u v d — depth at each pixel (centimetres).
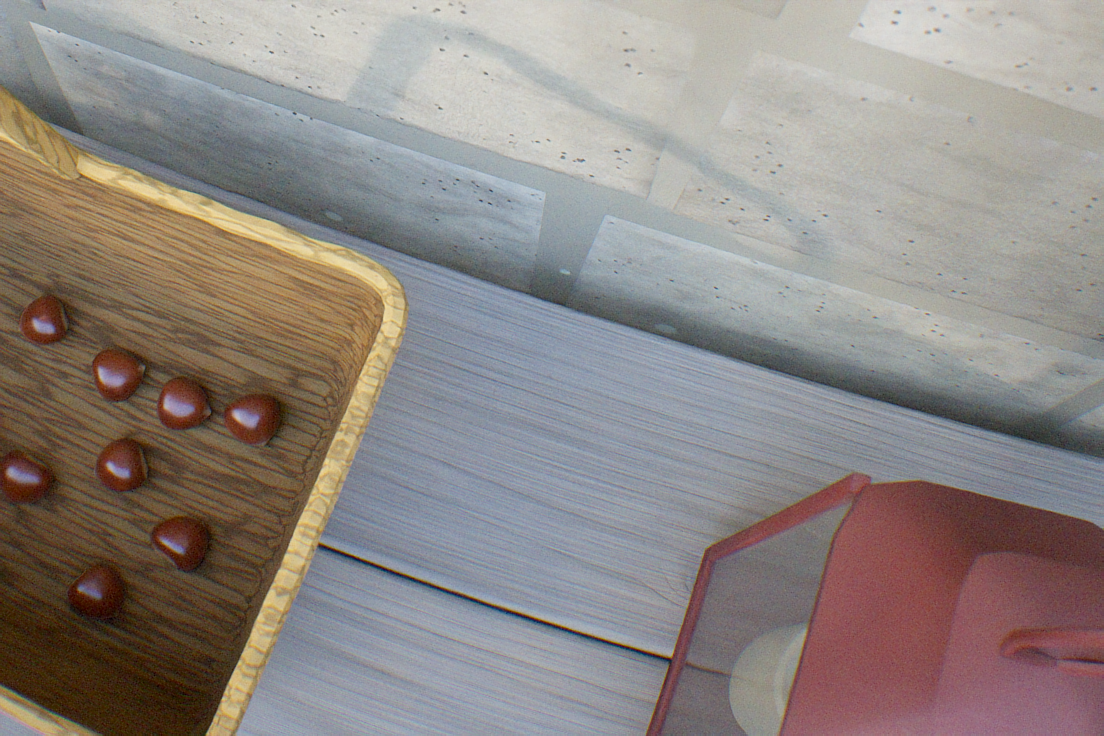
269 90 61.5
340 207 71.0
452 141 58.4
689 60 45.1
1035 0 34.5
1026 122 39.8
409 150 61.0
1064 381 55.6
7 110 44.4
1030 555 30.0
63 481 56.9
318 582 54.6
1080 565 31.6
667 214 56.3
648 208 56.5
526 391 60.6
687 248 58.4
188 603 53.2
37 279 63.7
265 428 57.3
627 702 50.4
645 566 54.7
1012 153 41.4
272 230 50.1
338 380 58.1
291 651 52.5
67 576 53.9
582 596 53.9
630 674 51.3
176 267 56.3
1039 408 59.5
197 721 44.2
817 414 59.1
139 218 54.0
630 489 57.2
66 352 61.2
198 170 75.1
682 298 63.7
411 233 70.2
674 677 50.1
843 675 31.4
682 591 53.7
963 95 40.1
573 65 48.4
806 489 56.6
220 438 58.5
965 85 39.6
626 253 61.4
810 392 59.8
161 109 69.1
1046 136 40.0
